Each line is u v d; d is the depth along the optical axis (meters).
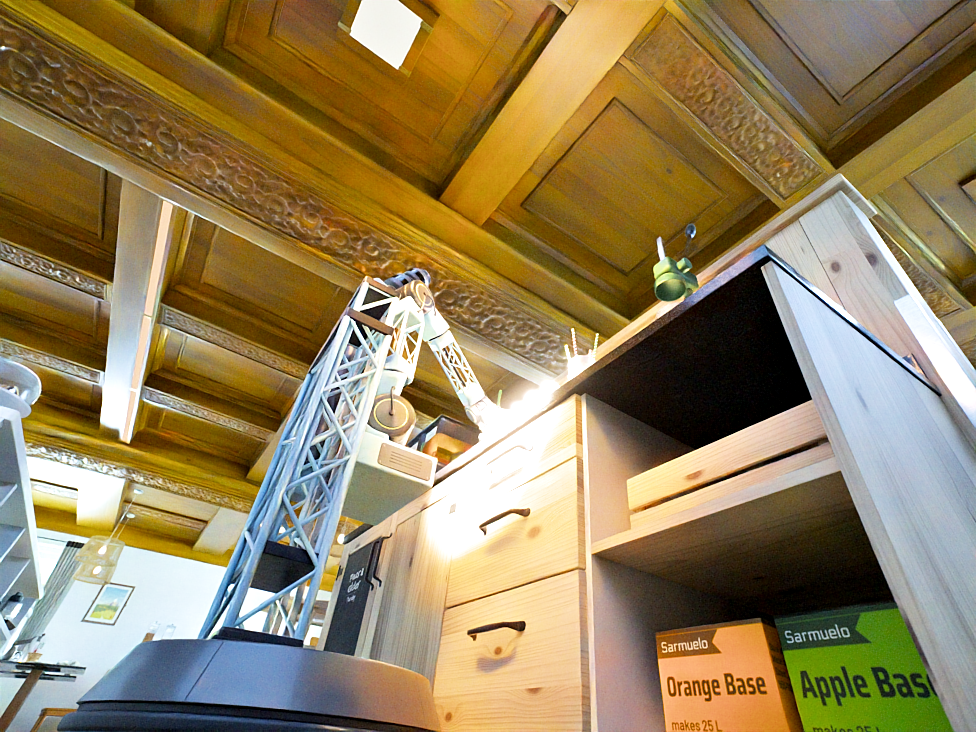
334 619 1.860
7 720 5.190
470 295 3.196
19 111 2.576
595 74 2.317
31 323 4.383
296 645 0.840
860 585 0.941
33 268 3.590
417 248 2.944
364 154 2.738
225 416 5.005
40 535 7.228
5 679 6.455
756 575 0.946
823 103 2.532
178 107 2.392
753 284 0.876
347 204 2.741
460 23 2.372
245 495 6.185
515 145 2.611
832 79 2.447
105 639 7.080
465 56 2.481
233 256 3.614
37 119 2.599
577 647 0.825
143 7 2.256
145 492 6.700
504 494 1.230
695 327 0.969
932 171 2.767
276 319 4.113
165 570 7.810
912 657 0.582
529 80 2.358
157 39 2.252
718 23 2.292
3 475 2.135
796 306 0.782
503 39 2.411
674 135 2.708
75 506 7.284
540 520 1.058
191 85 2.393
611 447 1.114
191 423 5.582
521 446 1.209
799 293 0.833
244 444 5.858
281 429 5.125
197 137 2.500
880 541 0.540
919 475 0.708
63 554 7.191
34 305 4.206
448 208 2.852
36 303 4.184
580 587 0.884
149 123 2.463
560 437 1.128
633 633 0.886
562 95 2.400
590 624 0.850
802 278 0.878
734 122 2.432
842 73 2.426
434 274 3.095
